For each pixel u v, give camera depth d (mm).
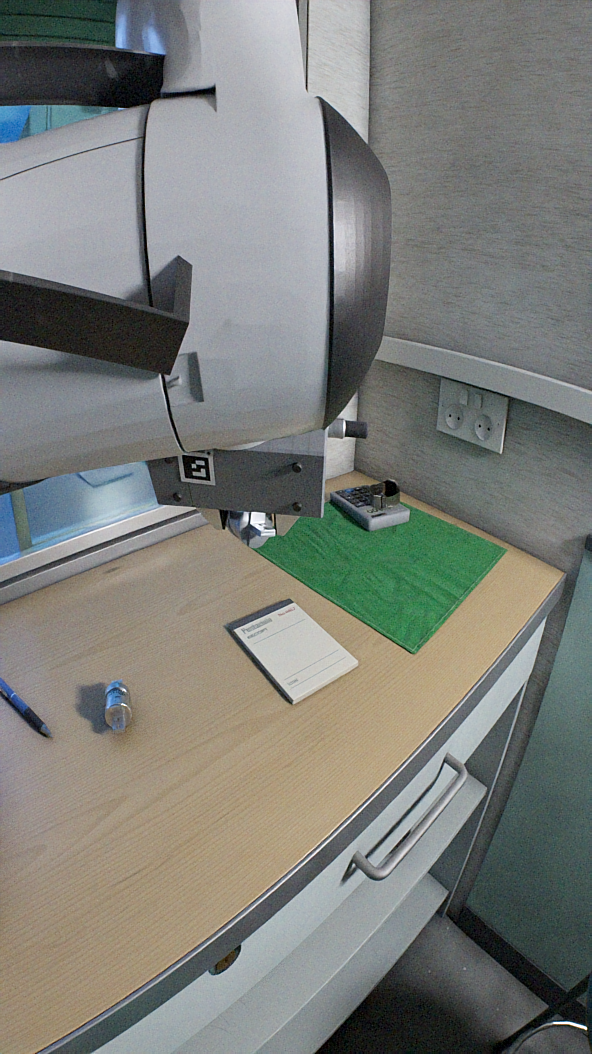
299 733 483
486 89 631
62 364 109
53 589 677
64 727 468
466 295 784
